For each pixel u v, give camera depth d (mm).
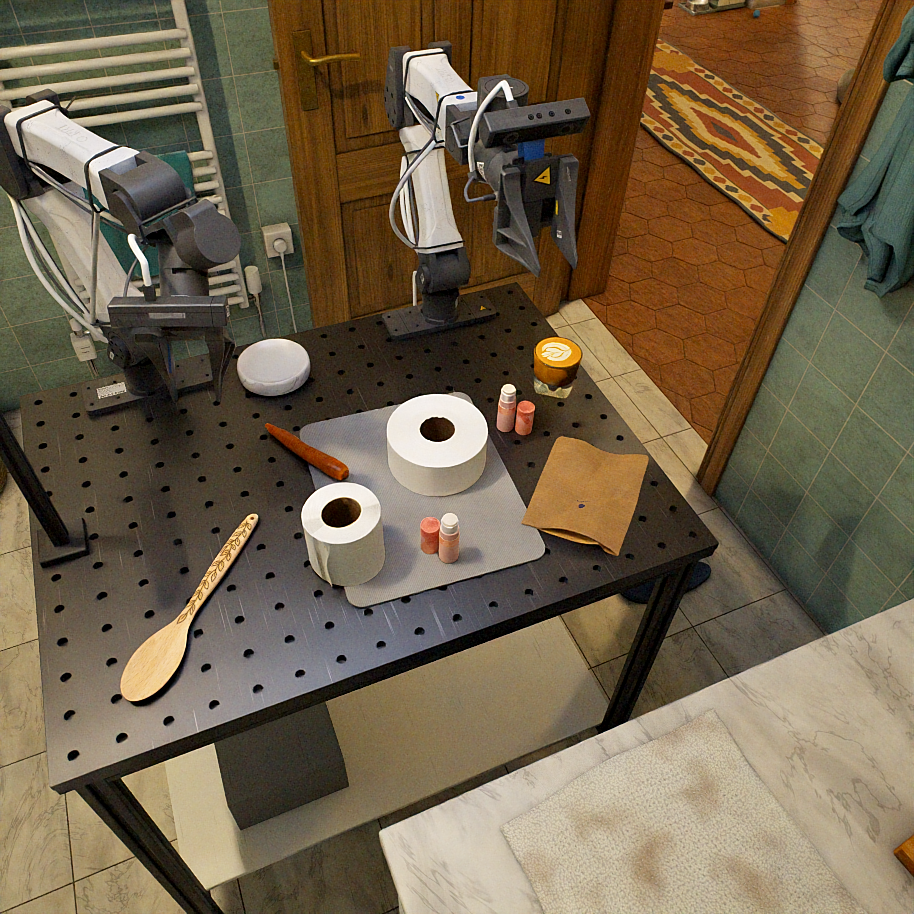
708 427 2523
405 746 1579
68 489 1151
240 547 1078
